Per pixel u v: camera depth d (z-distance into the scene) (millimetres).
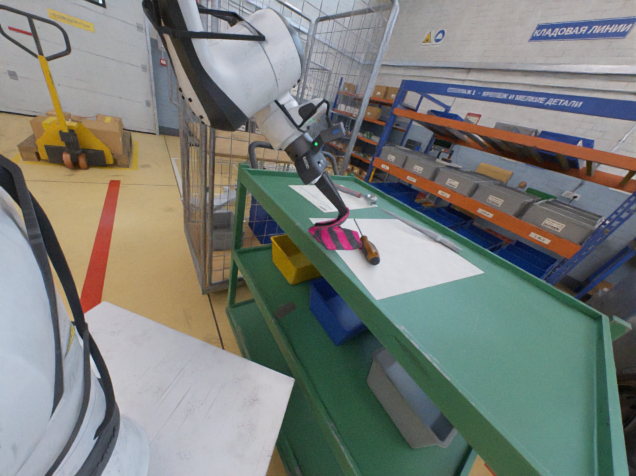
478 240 1789
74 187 1968
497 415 266
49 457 129
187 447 275
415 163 1975
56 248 104
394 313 369
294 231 516
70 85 3160
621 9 2488
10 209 80
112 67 3278
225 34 233
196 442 281
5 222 66
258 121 395
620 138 2571
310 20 1365
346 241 532
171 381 328
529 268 1554
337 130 389
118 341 354
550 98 1266
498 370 324
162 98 3857
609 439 260
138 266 1420
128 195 2087
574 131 2845
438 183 1831
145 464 249
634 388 859
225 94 270
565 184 2949
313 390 544
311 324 731
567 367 369
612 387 329
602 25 2598
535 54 3064
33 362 50
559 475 228
